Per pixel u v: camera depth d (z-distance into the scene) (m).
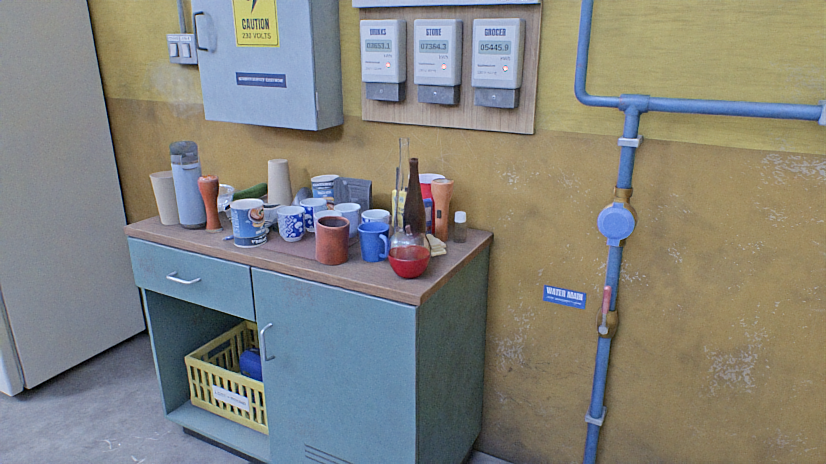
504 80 1.460
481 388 1.845
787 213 1.310
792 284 1.349
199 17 1.784
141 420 2.113
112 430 2.061
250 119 1.809
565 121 1.487
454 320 1.531
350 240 1.606
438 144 1.681
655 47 1.337
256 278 1.523
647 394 1.603
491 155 1.612
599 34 1.386
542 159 1.546
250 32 1.706
